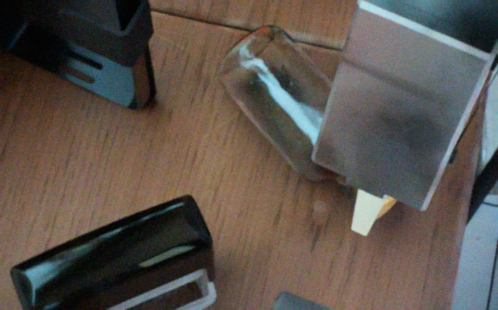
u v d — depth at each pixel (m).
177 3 0.554
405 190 0.397
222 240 0.507
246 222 0.510
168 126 0.528
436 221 0.511
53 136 0.526
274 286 0.499
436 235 0.508
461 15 0.349
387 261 0.503
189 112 0.531
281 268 0.502
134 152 0.523
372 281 0.500
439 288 0.499
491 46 0.342
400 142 0.382
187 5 0.553
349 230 0.509
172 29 0.548
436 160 0.380
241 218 0.511
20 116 0.530
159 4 0.554
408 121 0.373
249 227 0.509
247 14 0.551
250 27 0.550
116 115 0.530
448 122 0.365
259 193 0.516
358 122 0.384
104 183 0.517
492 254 1.548
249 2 0.554
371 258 0.504
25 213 0.511
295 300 0.357
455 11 0.350
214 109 0.532
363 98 0.375
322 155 0.404
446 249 0.506
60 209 0.512
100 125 0.528
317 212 0.512
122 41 0.440
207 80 0.537
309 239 0.507
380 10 0.346
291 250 0.505
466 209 0.514
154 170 0.520
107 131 0.527
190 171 0.520
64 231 0.508
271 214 0.512
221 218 0.511
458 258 0.506
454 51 0.343
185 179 0.518
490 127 1.621
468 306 1.520
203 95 0.534
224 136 0.526
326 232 0.508
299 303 0.357
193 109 0.532
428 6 0.350
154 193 0.515
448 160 0.398
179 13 0.554
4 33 0.533
